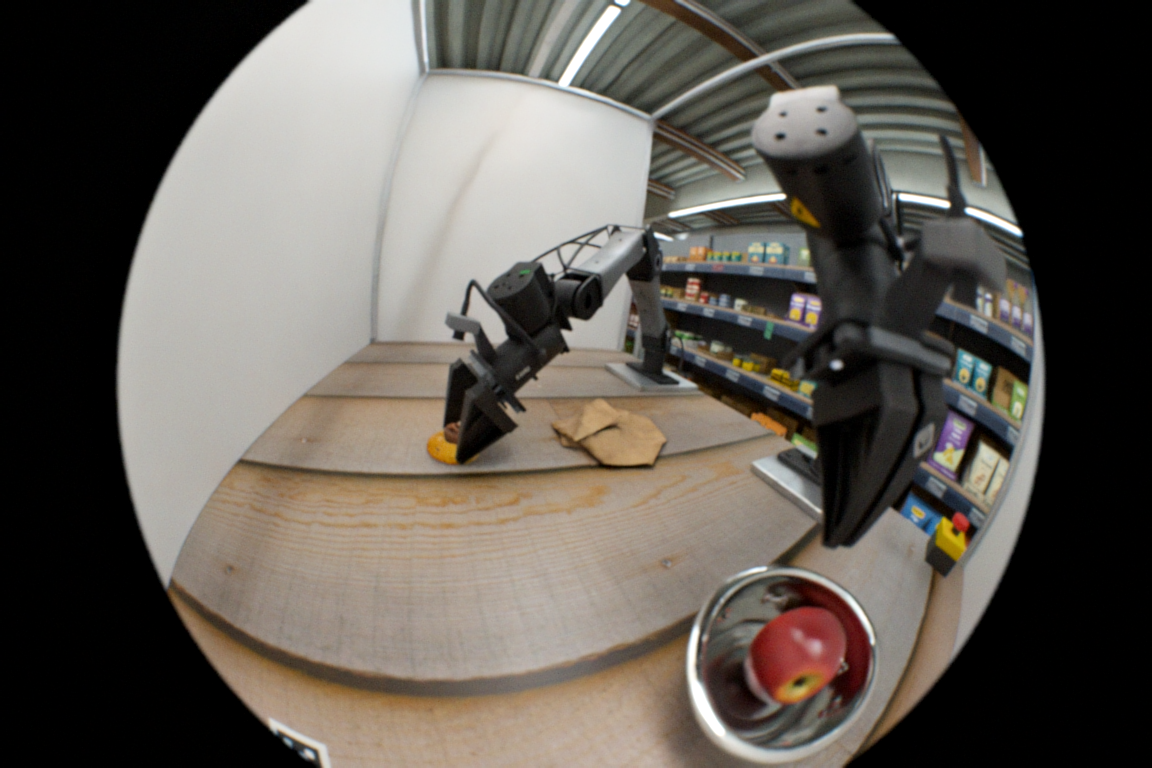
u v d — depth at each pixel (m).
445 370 0.663
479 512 0.263
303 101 0.125
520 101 0.717
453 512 0.254
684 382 0.801
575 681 0.117
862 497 0.082
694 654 0.098
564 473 0.354
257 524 0.128
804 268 1.339
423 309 0.888
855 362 0.085
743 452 0.458
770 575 0.148
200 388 0.109
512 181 0.842
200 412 0.107
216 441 0.134
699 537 0.262
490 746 0.058
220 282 0.128
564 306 0.399
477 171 0.785
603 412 0.437
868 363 0.081
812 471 0.346
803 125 0.064
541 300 0.321
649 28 1.163
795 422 1.539
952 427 0.461
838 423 0.111
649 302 0.641
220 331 0.144
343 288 0.555
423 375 0.607
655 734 0.074
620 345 1.199
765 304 2.039
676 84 2.075
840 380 0.108
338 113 0.242
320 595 0.113
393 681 0.081
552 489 0.320
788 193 0.095
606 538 0.256
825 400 0.119
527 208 0.898
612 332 1.188
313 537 0.159
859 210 0.071
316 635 0.080
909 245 0.068
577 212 0.965
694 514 0.299
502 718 0.081
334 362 0.545
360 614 0.118
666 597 0.191
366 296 0.736
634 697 0.105
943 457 0.490
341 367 0.565
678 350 2.465
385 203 0.690
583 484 0.338
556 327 0.363
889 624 0.082
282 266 0.273
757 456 0.447
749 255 1.814
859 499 0.083
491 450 0.377
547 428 0.465
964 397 0.392
